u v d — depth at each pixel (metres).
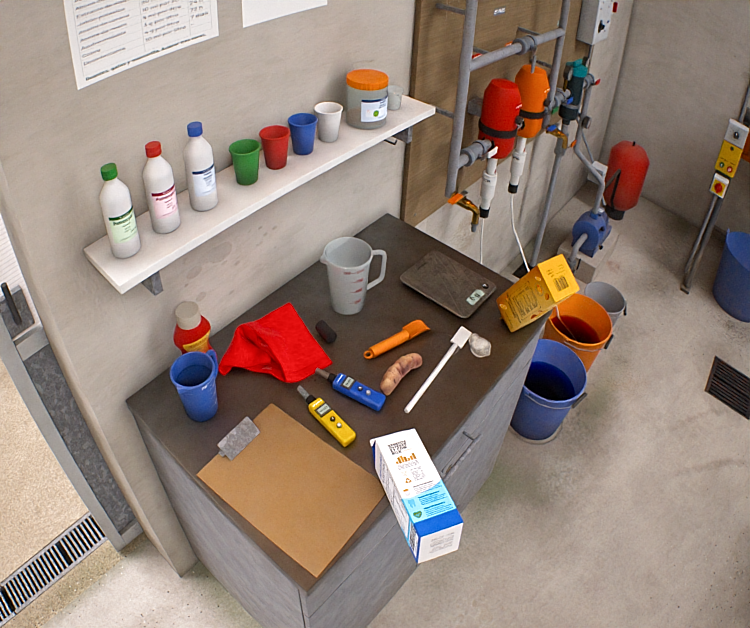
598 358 2.489
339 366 1.281
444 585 1.738
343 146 1.204
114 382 1.138
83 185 0.878
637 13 2.953
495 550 1.829
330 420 1.144
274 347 1.266
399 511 0.966
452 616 1.658
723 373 2.428
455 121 1.545
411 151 1.640
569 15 2.145
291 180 1.096
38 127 0.757
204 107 1.014
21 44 0.665
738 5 2.432
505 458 2.105
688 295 2.846
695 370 2.437
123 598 1.634
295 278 1.493
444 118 1.704
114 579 1.679
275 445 1.120
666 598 1.642
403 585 1.739
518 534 1.871
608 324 2.271
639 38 3.035
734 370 2.441
